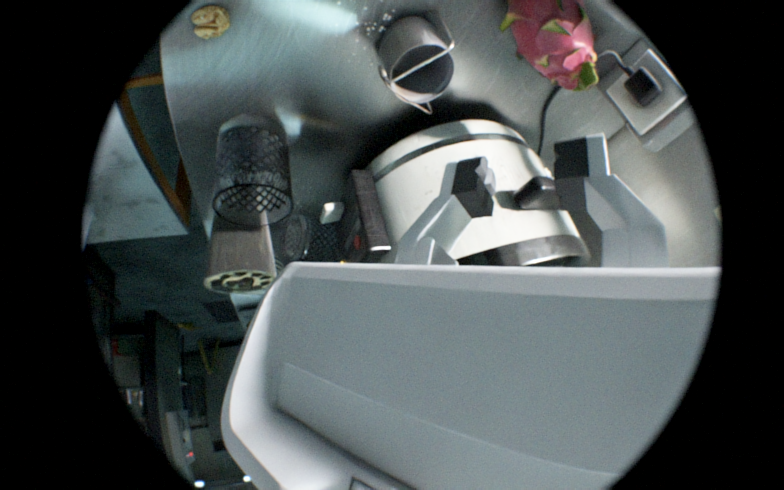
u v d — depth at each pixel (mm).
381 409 70
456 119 383
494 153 324
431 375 64
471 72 317
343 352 82
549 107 400
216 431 4394
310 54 254
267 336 105
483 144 327
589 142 76
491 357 58
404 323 74
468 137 327
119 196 408
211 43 215
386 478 60
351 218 359
